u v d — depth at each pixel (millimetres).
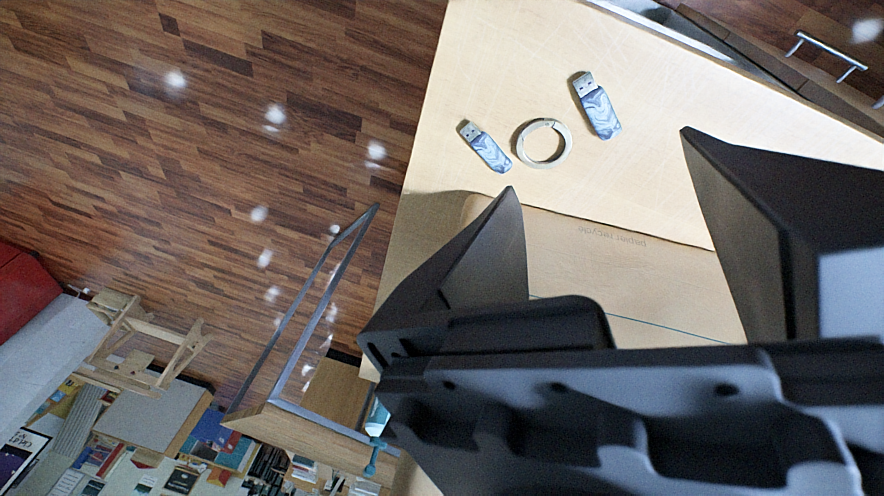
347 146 1390
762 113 212
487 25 210
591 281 248
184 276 2552
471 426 63
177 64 1266
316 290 2287
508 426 54
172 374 2909
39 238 2629
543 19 201
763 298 65
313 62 1163
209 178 1697
